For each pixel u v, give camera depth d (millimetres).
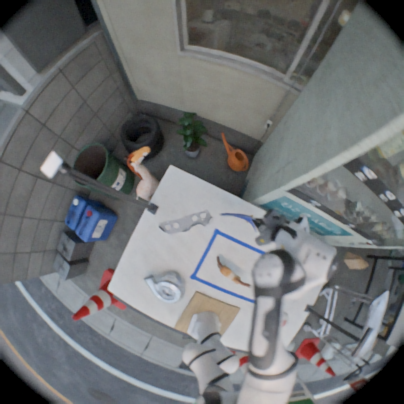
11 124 500
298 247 309
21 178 716
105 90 1172
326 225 714
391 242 430
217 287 795
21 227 792
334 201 550
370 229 509
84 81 898
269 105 994
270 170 856
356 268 1257
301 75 848
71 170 248
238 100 1100
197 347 420
